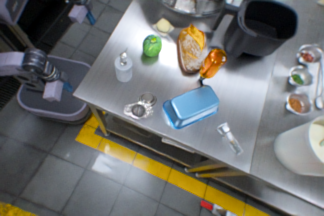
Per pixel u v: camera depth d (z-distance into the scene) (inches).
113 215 55.72
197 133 33.77
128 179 59.29
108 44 38.06
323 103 38.52
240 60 40.32
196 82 37.37
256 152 33.81
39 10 76.83
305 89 39.41
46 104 54.17
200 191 60.53
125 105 32.87
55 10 78.64
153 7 42.62
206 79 37.86
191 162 54.63
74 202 55.80
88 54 72.88
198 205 59.12
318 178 33.50
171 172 61.43
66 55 71.65
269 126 35.81
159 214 57.08
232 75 38.84
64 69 58.44
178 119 31.66
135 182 59.22
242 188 53.87
